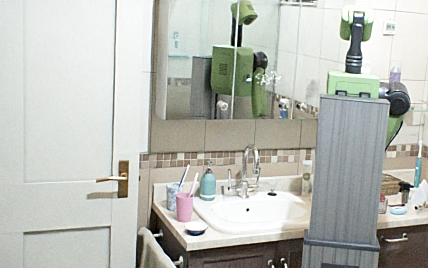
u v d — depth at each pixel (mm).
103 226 2429
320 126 1986
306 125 2939
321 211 2035
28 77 2210
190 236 2272
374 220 2031
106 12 2278
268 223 2416
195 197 2665
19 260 2307
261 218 2726
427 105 3104
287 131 2896
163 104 2451
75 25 2242
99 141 2358
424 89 3240
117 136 2370
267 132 2846
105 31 2290
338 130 1985
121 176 2394
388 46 3077
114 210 2421
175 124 2628
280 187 2916
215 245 2265
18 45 2164
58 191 2317
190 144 2678
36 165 2279
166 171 2650
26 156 2259
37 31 2193
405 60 3144
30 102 2229
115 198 2413
